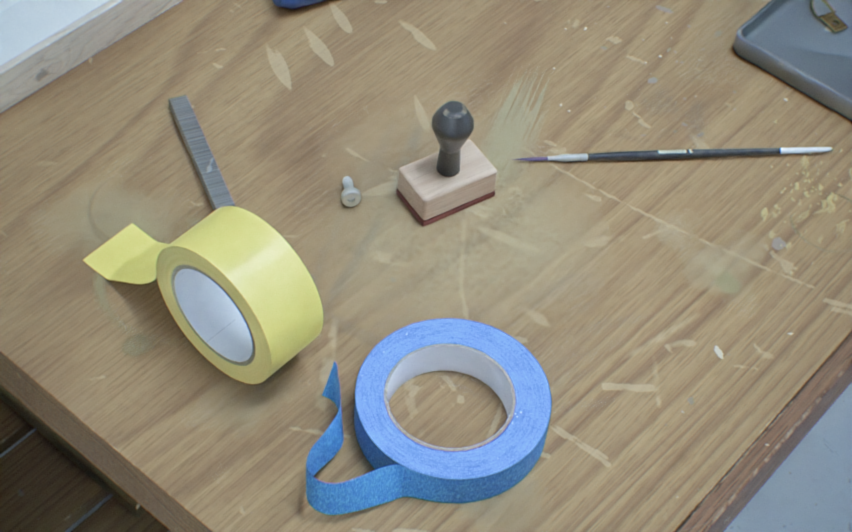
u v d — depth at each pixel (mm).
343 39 1025
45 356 845
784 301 906
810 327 895
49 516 1517
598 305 895
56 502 1527
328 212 927
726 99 1013
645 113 999
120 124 962
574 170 962
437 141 971
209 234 801
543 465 822
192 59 1003
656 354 875
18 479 1541
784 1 1071
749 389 863
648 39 1046
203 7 1036
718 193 958
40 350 848
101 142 951
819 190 966
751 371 872
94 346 852
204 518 788
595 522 802
